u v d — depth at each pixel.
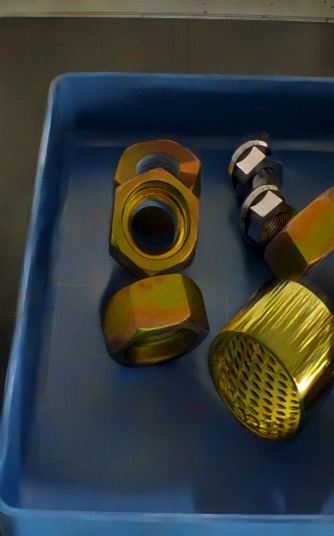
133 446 0.416
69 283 0.471
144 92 0.520
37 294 0.450
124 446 0.416
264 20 0.613
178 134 0.532
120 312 0.417
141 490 0.403
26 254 0.436
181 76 0.516
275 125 0.529
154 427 0.422
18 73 0.577
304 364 0.392
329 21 0.615
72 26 0.606
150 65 0.582
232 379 0.425
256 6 0.622
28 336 0.427
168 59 0.586
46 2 0.623
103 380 0.437
